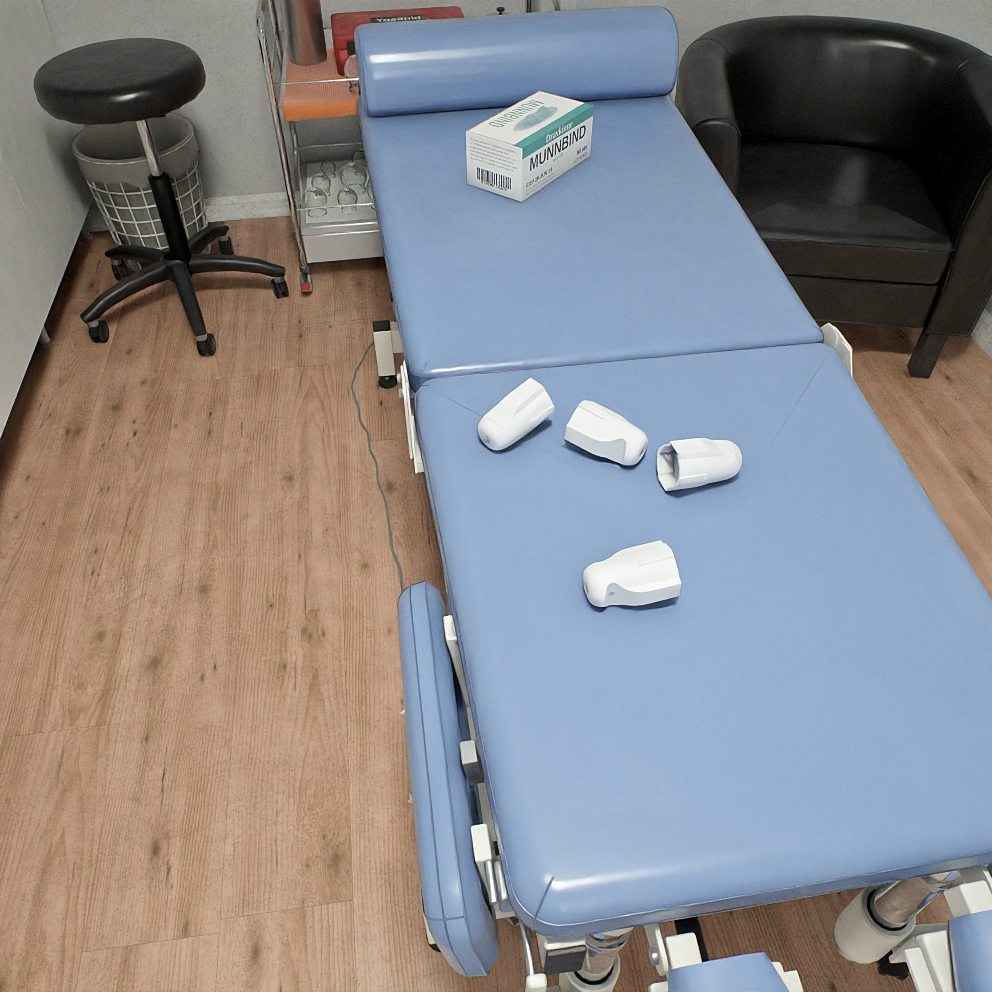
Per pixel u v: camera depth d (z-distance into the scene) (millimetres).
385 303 2286
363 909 1210
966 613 714
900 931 793
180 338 2178
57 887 1229
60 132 2168
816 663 680
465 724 874
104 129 2295
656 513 795
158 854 1264
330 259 2283
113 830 1289
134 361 2112
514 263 1104
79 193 2265
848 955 857
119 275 2385
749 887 571
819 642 694
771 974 533
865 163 2015
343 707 1437
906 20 2016
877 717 646
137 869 1248
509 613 716
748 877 570
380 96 1397
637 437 814
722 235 1155
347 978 1147
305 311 2261
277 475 1828
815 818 592
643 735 637
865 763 620
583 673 675
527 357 964
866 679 670
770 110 2069
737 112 2033
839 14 2071
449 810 666
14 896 1220
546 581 740
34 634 1541
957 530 1712
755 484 821
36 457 1869
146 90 1735
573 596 728
